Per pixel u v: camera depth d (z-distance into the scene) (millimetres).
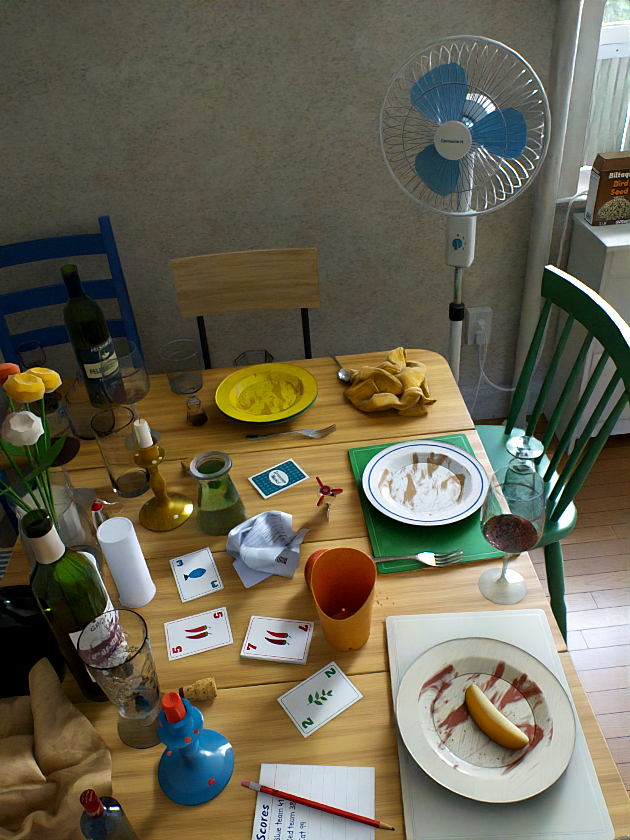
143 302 2099
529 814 710
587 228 1917
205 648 910
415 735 769
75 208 1909
